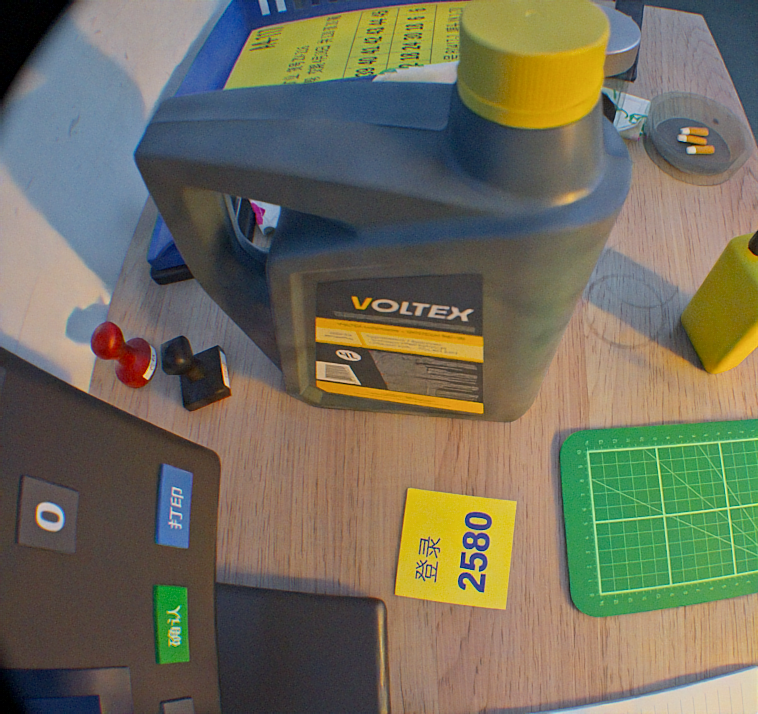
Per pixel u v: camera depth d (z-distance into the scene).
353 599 0.328
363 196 0.171
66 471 0.154
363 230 0.188
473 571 0.355
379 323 0.252
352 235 0.190
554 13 0.134
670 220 0.463
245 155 0.155
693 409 0.407
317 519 0.357
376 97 0.177
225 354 0.389
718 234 0.464
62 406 0.155
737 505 0.382
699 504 0.380
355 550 0.353
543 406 0.398
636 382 0.410
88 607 0.152
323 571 0.345
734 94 0.539
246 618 0.311
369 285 0.217
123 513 0.187
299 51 0.504
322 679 0.304
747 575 0.365
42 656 0.118
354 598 0.329
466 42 0.131
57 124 0.267
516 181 0.170
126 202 0.401
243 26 0.515
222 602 0.313
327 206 0.177
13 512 0.122
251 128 0.159
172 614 0.205
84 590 0.153
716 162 0.479
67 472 0.155
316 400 0.370
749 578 0.365
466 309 0.230
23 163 0.238
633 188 0.472
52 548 0.137
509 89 0.138
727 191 0.483
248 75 0.488
